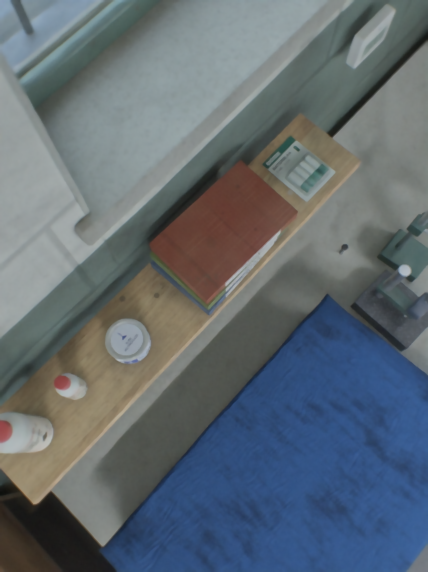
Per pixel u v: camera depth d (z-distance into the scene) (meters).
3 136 0.465
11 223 0.561
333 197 1.277
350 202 1.273
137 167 0.682
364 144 1.316
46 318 0.794
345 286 1.214
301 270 1.225
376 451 1.023
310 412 1.043
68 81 0.718
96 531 1.070
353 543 0.979
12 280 0.643
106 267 0.832
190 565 0.968
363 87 1.312
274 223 0.844
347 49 1.019
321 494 1.002
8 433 0.680
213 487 1.005
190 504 0.996
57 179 0.570
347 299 1.205
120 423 1.128
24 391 0.841
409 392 1.050
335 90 1.141
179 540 0.980
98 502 1.085
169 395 1.144
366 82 1.302
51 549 1.170
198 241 0.836
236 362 1.164
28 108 0.463
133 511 1.080
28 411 0.833
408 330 1.144
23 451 0.744
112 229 0.755
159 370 0.850
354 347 1.074
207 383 1.152
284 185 0.943
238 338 1.180
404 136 1.322
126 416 1.132
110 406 0.834
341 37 0.950
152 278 0.894
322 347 1.079
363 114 1.340
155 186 0.768
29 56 0.722
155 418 1.131
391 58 1.331
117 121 0.701
